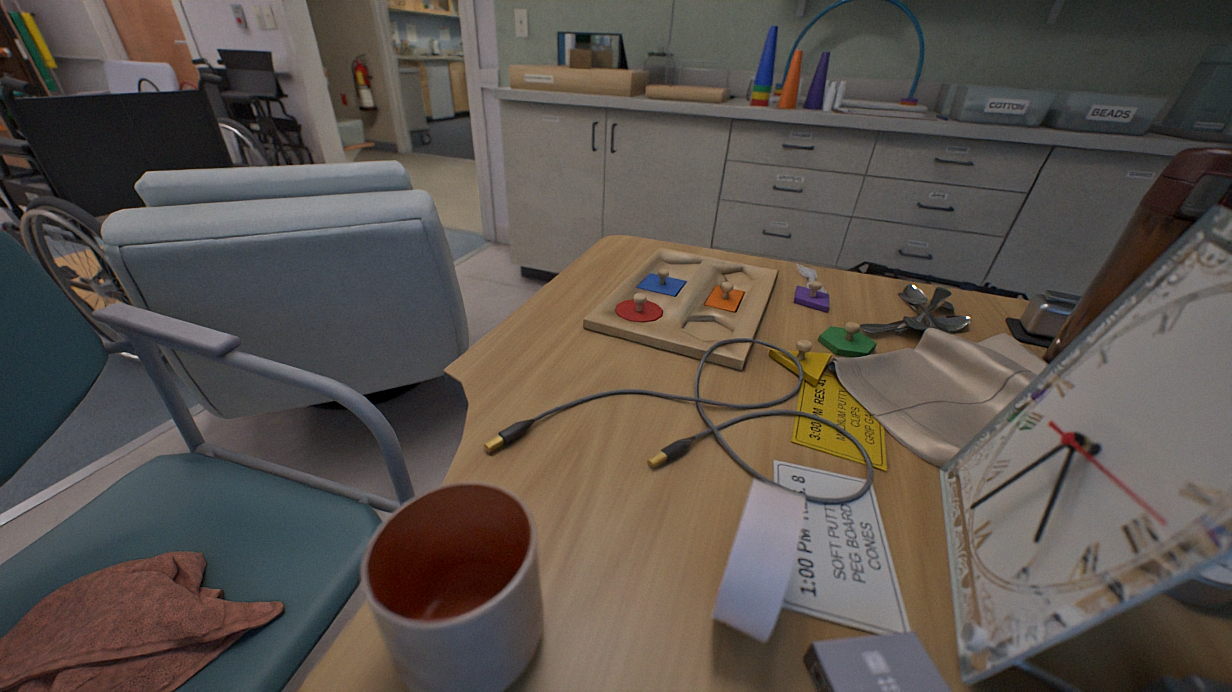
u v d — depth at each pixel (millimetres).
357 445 1421
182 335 657
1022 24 1676
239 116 3053
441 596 279
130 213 839
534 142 2031
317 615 565
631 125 1854
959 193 1587
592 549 311
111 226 797
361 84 4826
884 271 1451
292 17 2718
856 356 524
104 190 1520
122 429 1437
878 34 1829
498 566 290
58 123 1390
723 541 320
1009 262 1635
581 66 1946
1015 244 1602
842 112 1597
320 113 3010
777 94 1921
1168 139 1354
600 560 305
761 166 1762
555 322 569
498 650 212
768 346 514
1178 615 288
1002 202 1557
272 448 1397
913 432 410
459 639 194
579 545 313
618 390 452
